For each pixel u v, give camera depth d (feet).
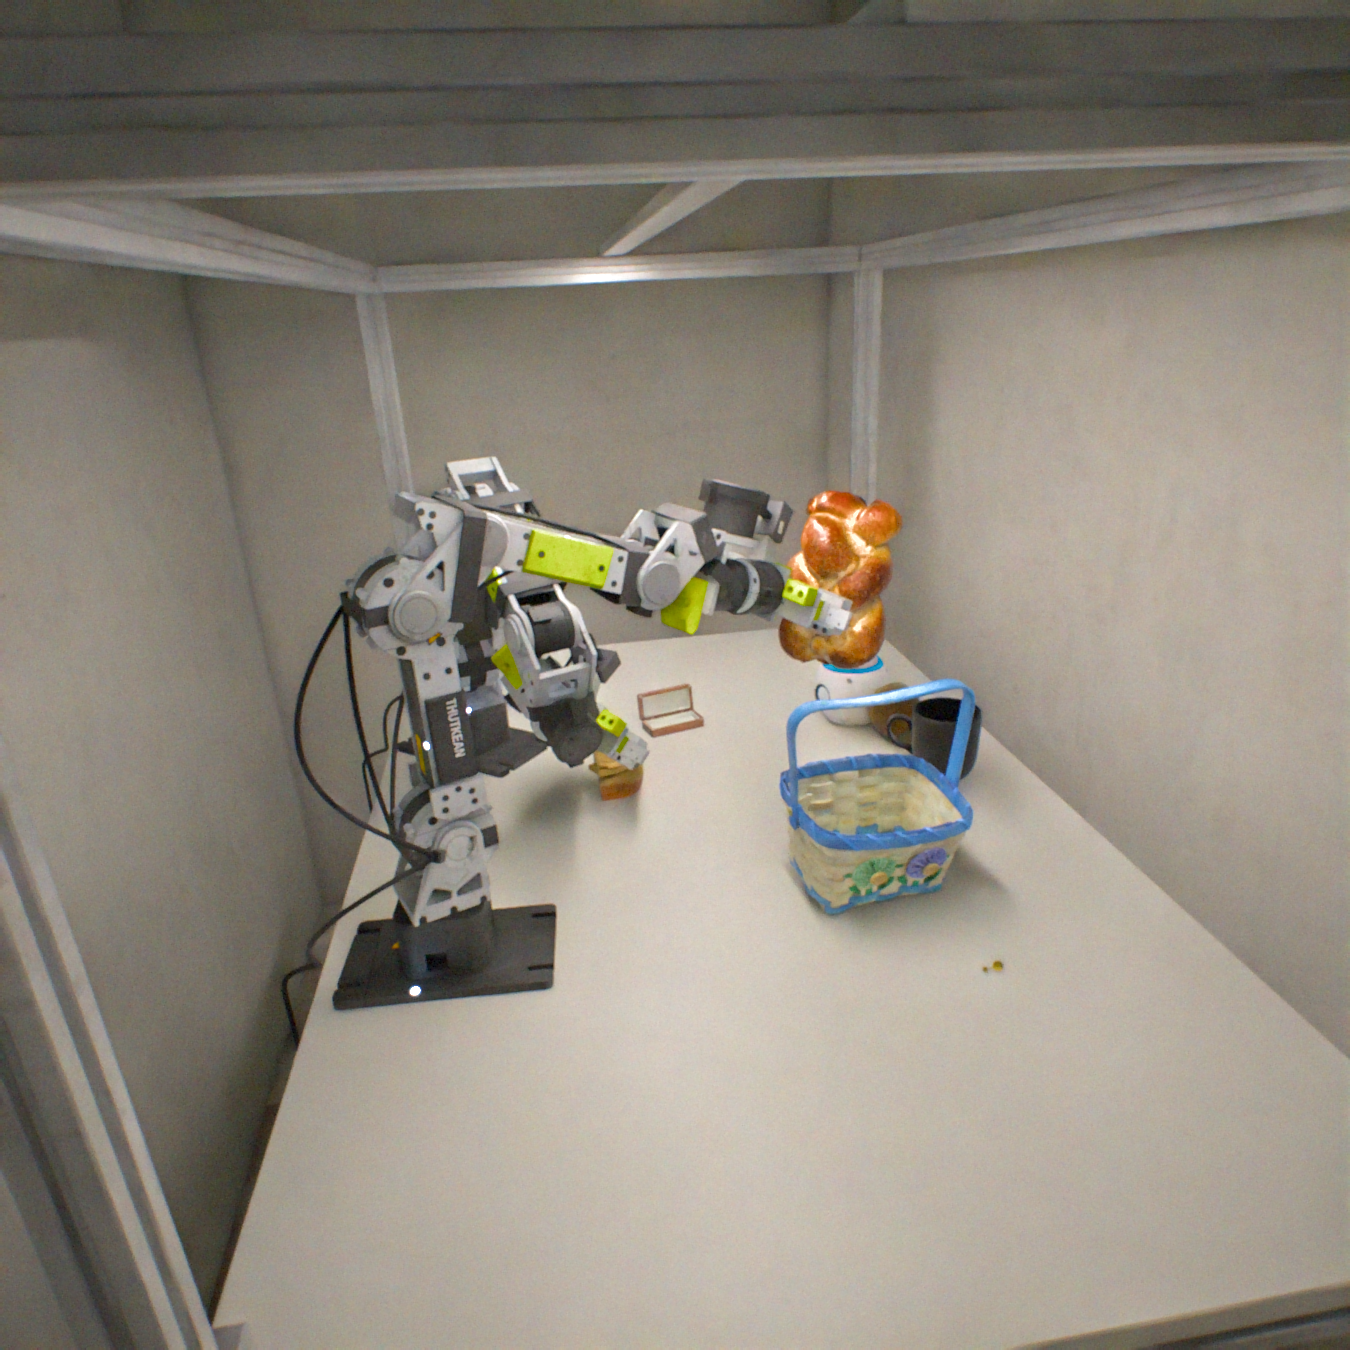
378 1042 2.780
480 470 3.755
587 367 7.258
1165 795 4.022
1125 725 4.243
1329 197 2.193
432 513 2.547
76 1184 1.396
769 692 5.132
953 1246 2.101
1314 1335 2.092
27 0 4.667
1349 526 2.987
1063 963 2.963
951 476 5.654
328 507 7.285
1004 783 4.063
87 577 4.616
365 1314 2.020
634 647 5.916
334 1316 2.019
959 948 3.055
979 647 5.543
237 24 6.101
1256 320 3.261
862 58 1.011
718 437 7.637
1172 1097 2.457
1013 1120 2.412
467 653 4.302
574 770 4.369
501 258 6.875
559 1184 2.298
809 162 1.044
